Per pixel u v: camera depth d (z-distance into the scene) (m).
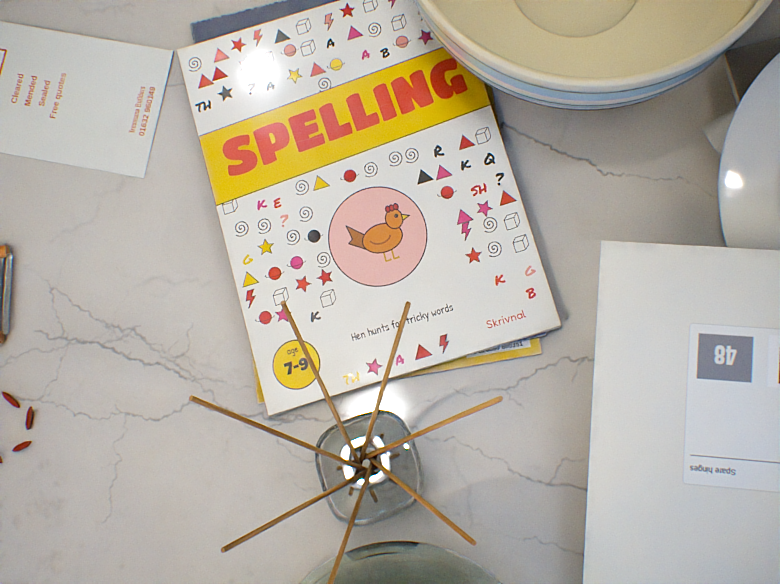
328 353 0.809
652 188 0.837
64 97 0.879
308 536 0.792
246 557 0.791
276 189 0.840
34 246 0.853
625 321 0.764
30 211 0.860
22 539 0.802
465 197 0.831
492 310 0.810
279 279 0.824
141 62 0.882
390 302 0.815
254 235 0.833
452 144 0.841
